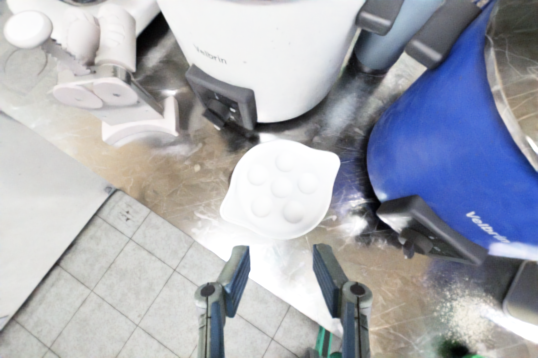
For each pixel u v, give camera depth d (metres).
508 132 0.131
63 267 1.066
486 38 0.141
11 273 0.852
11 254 0.812
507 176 0.138
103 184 1.021
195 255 1.080
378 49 0.318
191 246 1.090
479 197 0.163
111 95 0.257
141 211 1.129
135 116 0.316
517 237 0.162
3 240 0.761
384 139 0.265
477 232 0.190
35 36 0.180
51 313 1.019
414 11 0.256
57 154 0.768
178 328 1.006
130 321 1.012
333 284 0.112
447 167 0.176
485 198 0.159
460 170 0.166
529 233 0.151
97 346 0.988
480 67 0.144
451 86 0.166
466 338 0.281
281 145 0.323
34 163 0.719
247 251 0.146
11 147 0.643
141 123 0.329
